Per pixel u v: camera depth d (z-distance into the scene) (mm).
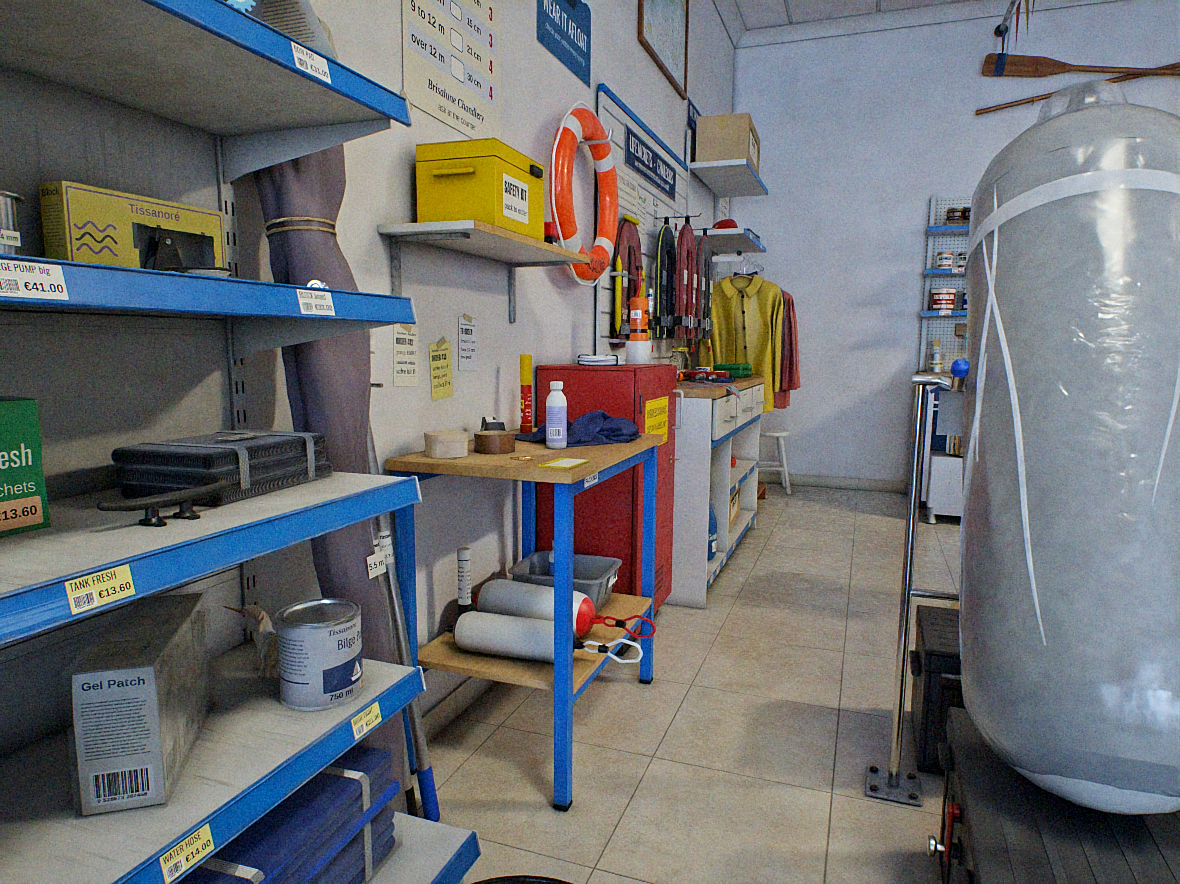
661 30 3724
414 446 1902
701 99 4664
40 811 852
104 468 1077
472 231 1677
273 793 927
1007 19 4778
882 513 4859
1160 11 4682
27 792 888
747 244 4745
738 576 3505
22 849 789
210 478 958
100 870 758
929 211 5262
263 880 897
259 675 1187
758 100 5560
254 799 900
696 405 2972
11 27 804
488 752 1979
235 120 1136
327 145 1160
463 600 1991
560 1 2583
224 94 1017
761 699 2289
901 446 5529
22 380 966
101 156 1047
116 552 758
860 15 5168
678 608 3073
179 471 973
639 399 2438
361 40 1623
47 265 641
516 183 1826
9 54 881
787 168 5552
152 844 798
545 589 2021
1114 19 4767
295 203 1263
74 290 661
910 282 5367
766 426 5849
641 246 3544
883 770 1896
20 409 822
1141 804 1088
